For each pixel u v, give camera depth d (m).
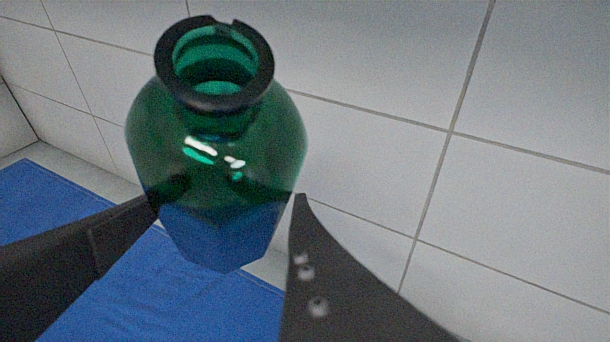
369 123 0.233
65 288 0.089
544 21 0.156
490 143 0.200
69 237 0.091
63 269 0.088
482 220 0.232
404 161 0.236
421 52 0.190
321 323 0.053
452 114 0.201
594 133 0.172
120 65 0.335
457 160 0.216
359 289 0.063
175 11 0.261
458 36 0.177
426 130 0.215
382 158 0.244
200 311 0.332
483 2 0.163
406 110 0.214
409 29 0.187
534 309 0.254
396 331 0.051
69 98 0.427
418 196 0.247
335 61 0.219
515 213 0.217
